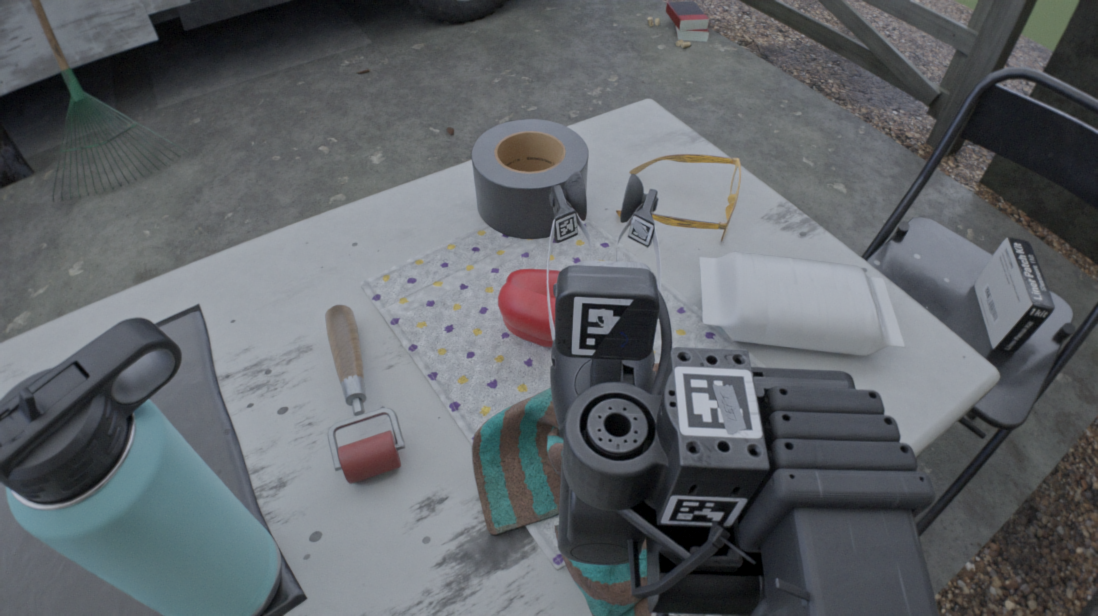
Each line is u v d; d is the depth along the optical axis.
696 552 0.243
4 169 1.920
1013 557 1.157
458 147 2.066
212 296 0.638
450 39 2.594
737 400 0.226
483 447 0.504
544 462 0.509
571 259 0.674
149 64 2.502
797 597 0.194
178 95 2.315
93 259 1.704
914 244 1.116
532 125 0.715
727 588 0.249
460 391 0.559
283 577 0.449
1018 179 1.862
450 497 0.497
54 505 0.259
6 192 1.926
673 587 0.250
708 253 0.688
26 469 0.243
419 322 0.613
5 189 1.938
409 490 0.500
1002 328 0.933
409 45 2.558
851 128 2.180
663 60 2.485
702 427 0.218
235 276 0.658
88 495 0.265
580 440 0.239
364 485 0.502
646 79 2.379
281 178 1.950
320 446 0.525
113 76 2.445
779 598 0.211
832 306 0.572
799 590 0.184
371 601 0.441
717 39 2.624
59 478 0.252
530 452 0.515
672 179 0.776
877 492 0.201
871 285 0.617
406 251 0.685
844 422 0.224
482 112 2.210
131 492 0.280
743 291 0.580
